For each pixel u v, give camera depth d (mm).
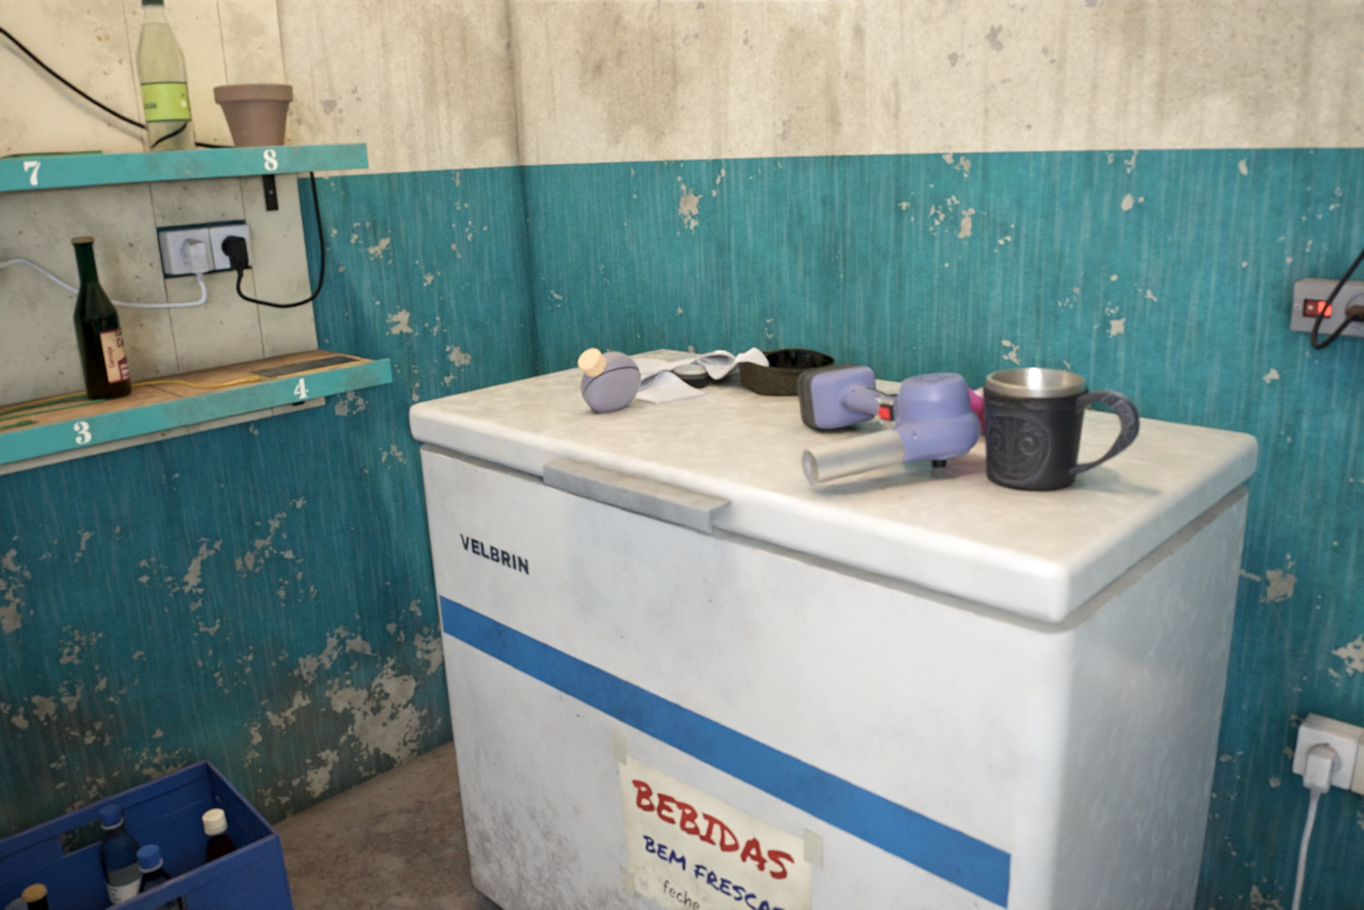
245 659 1835
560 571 1302
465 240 2019
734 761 1152
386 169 1875
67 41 1462
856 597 979
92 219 1529
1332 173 1115
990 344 1455
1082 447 1137
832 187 1579
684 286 1841
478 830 1615
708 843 1217
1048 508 955
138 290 1593
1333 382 1161
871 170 1525
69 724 1634
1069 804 917
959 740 932
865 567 961
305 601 1902
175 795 1749
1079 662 875
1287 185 1149
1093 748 936
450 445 1409
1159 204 1252
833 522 974
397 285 1931
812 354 1511
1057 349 1387
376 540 1988
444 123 1943
